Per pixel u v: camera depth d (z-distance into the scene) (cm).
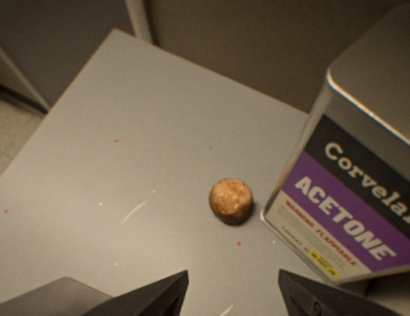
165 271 27.1
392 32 10.9
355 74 10.6
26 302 26.5
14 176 30.7
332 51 38.1
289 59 42.6
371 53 10.8
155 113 31.1
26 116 142.2
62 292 26.4
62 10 61.8
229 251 27.1
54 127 31.7
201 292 26.4
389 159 11.1
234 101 30.7
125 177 29.7
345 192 14.6
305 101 47.9
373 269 17.8
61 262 28.1
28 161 31.0
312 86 44.6
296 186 17.9
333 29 35.6
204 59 51.9
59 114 32.1
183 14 45.7
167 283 11.8
